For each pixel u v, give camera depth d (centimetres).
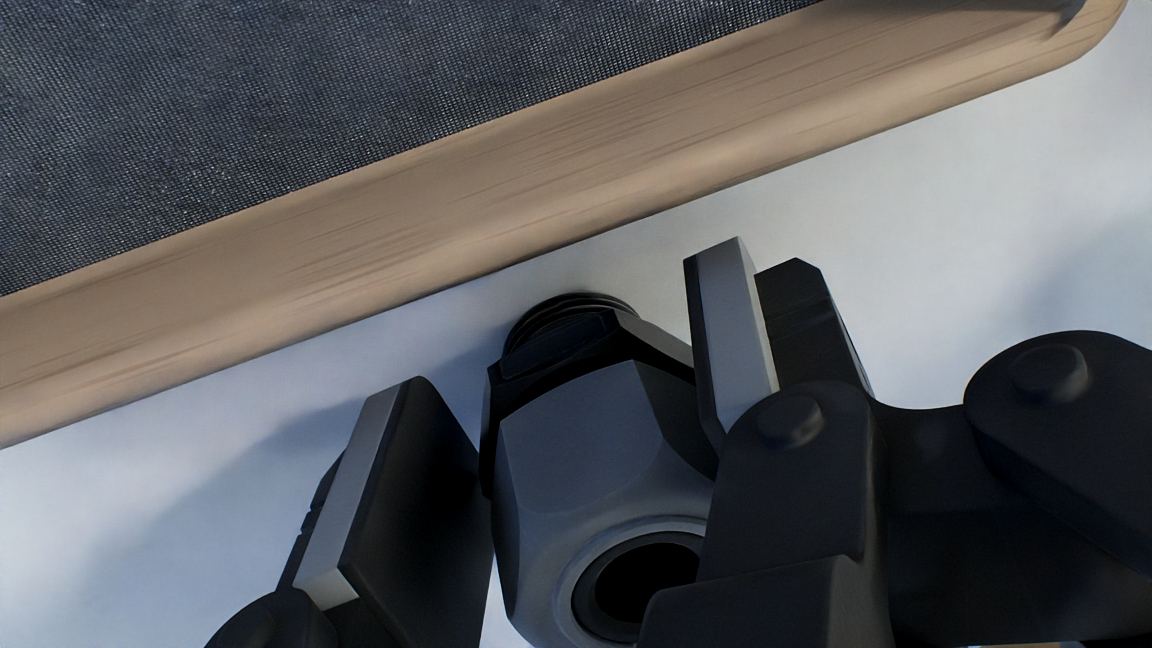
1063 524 7.5
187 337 10.5
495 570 16.9
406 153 11.9
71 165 11.3
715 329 10.7
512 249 10.6
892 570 8.3
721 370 10.0
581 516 10.7
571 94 11.9
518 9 11.3
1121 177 15.1
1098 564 7.6
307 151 11.7
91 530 15.0
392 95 11.6
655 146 10.7
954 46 10.5
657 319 14.9
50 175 11.3
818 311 10.8
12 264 11.8
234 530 15.5
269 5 10.8
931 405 16.8
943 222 14.9
